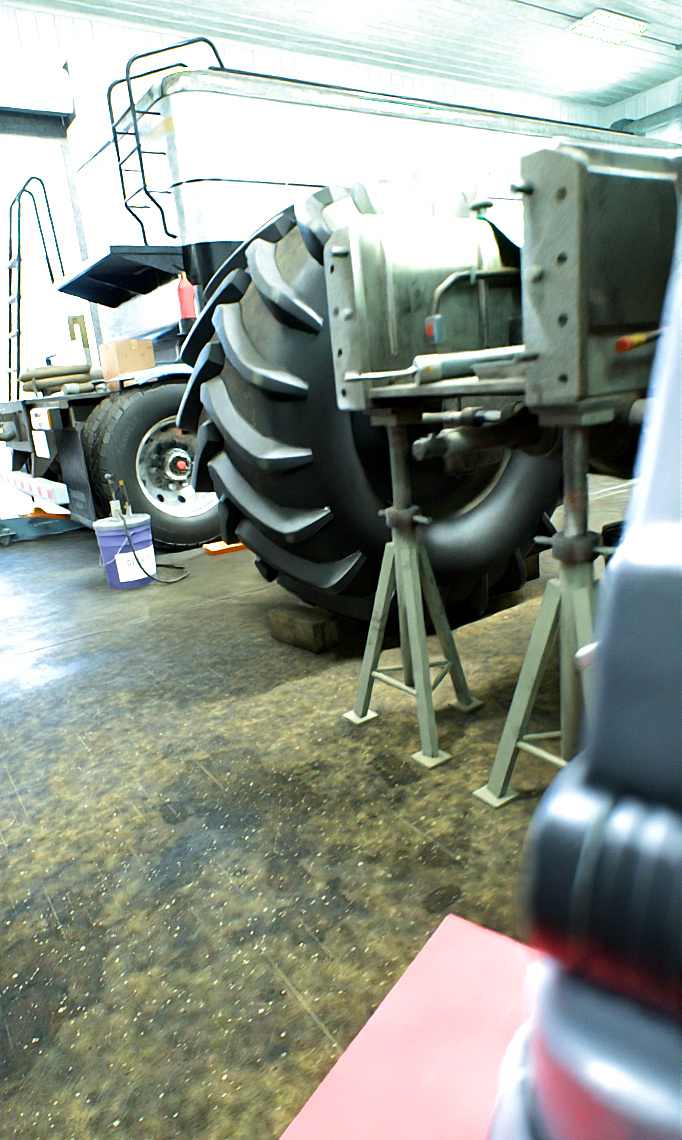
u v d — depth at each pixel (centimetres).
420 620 189.1
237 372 235.7
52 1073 111.9
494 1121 37.1
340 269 172.0
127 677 266.3
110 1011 122.2
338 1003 119.3
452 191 252.8
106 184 533.4
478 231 187.2
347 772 188.3
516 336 196.8
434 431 259.5
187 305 447.7
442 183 533.1
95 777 198.2
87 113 905.3
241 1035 115.2
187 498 482.6
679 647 27.0
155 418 437.9
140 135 464.2
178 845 165.0
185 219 444.5
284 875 151.5
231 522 264.2
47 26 864.9
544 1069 30.5
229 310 238.6
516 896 139.1
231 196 445.0
